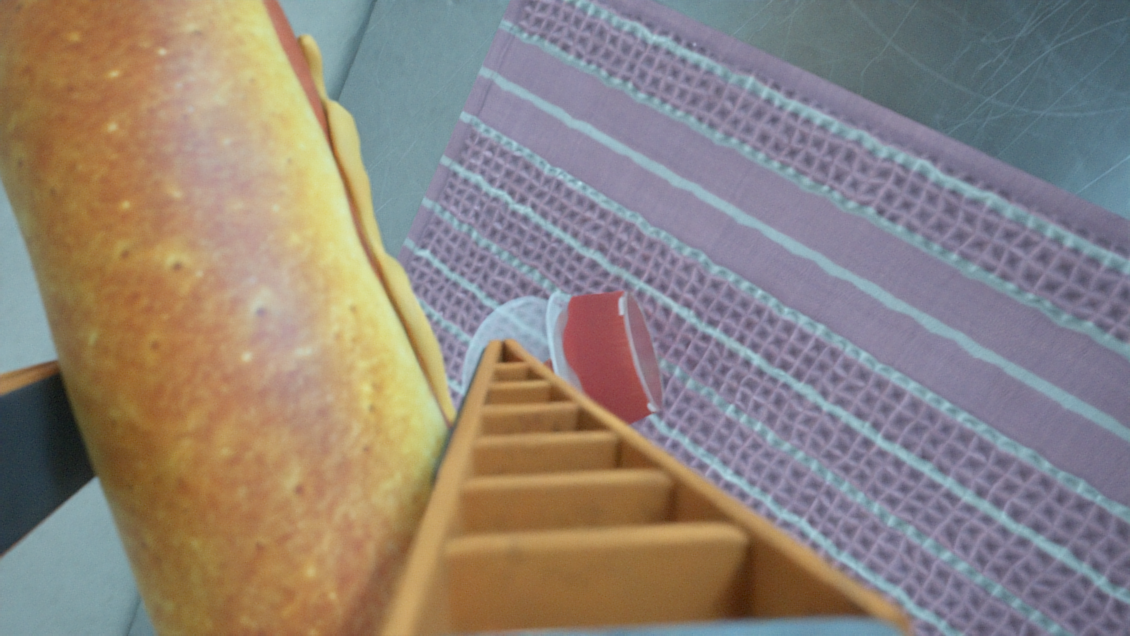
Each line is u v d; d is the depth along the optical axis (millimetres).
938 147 284
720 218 323
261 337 102
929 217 286
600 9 346
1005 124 277
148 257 102
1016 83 275
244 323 102
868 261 297
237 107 115
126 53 111
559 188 359
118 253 102
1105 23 262
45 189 107
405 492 106
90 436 105
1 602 450
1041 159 272
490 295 379
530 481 62
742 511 54
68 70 110
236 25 121
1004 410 277
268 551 96
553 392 92
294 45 140
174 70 112
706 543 51
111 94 108
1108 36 262
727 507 54
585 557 51
